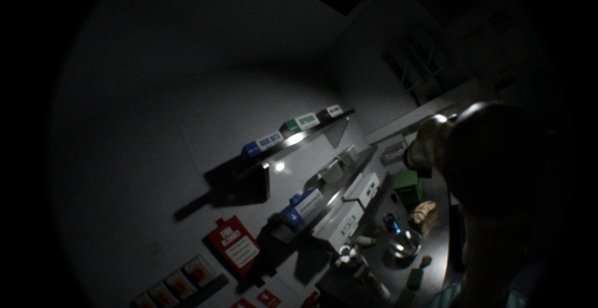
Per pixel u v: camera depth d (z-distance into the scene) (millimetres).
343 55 1282
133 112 414
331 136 1133
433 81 846
